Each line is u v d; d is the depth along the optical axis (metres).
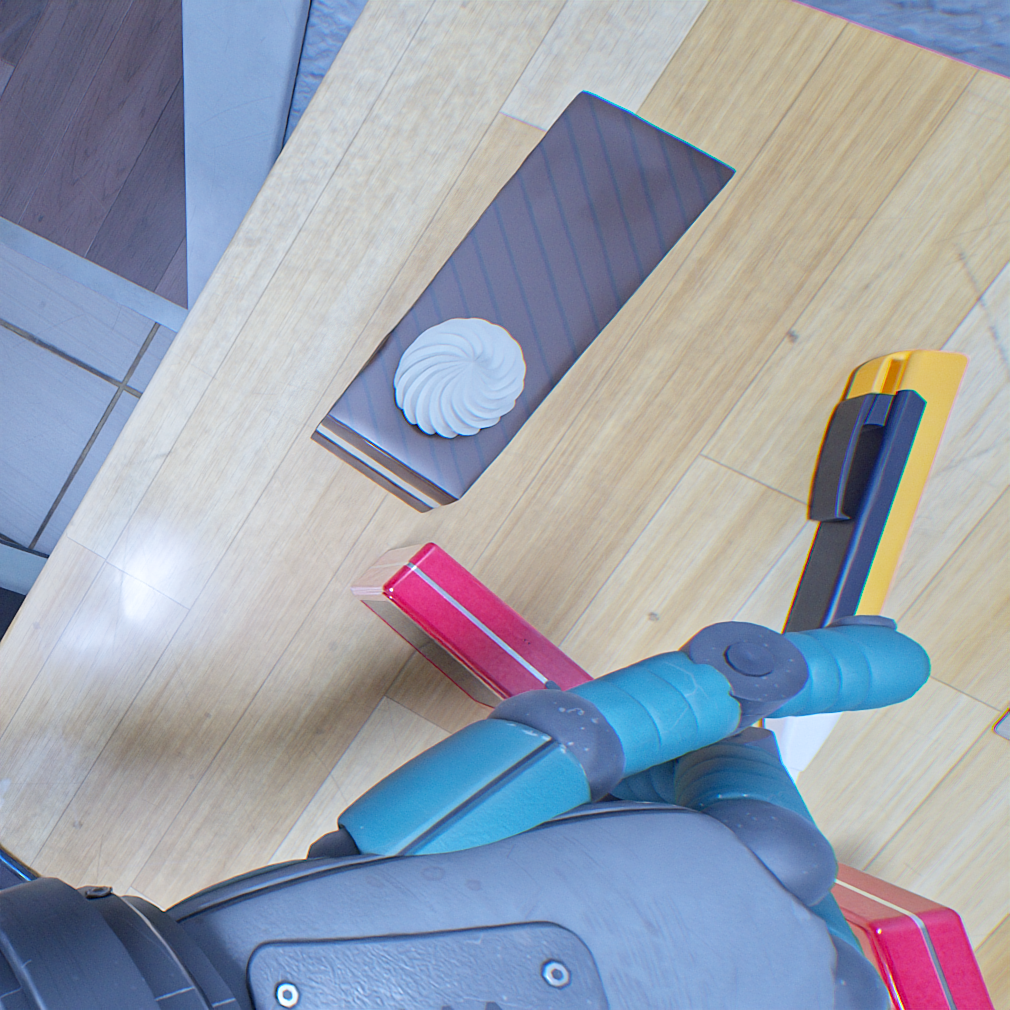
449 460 0.236
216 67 0.427
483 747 0.106
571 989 0.084
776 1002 0.084
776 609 0.252
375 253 0.274
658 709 0.107
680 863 0.089
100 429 1.151
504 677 0.225
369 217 0.274
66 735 0.314
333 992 0.089
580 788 0.101
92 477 1.158
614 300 0.223
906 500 0.229
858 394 0.236
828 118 0.240
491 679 0.226
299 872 0.102
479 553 0.273
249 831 0.299
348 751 0.288
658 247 0.219
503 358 0.214
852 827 0.251
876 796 0.249
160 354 1.122
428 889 0.093
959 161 0.233
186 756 0.303
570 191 0.224
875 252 0.240
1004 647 0.238
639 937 0.085
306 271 0.280
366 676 0.285
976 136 0.232
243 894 0.102
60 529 1.176
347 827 0.109
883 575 0.231
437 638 0.231
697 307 0.252
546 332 0.228
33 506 1.184
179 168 1.098
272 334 0.285
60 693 0.314
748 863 0.088
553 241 0.226
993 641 0.239
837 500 0.235
